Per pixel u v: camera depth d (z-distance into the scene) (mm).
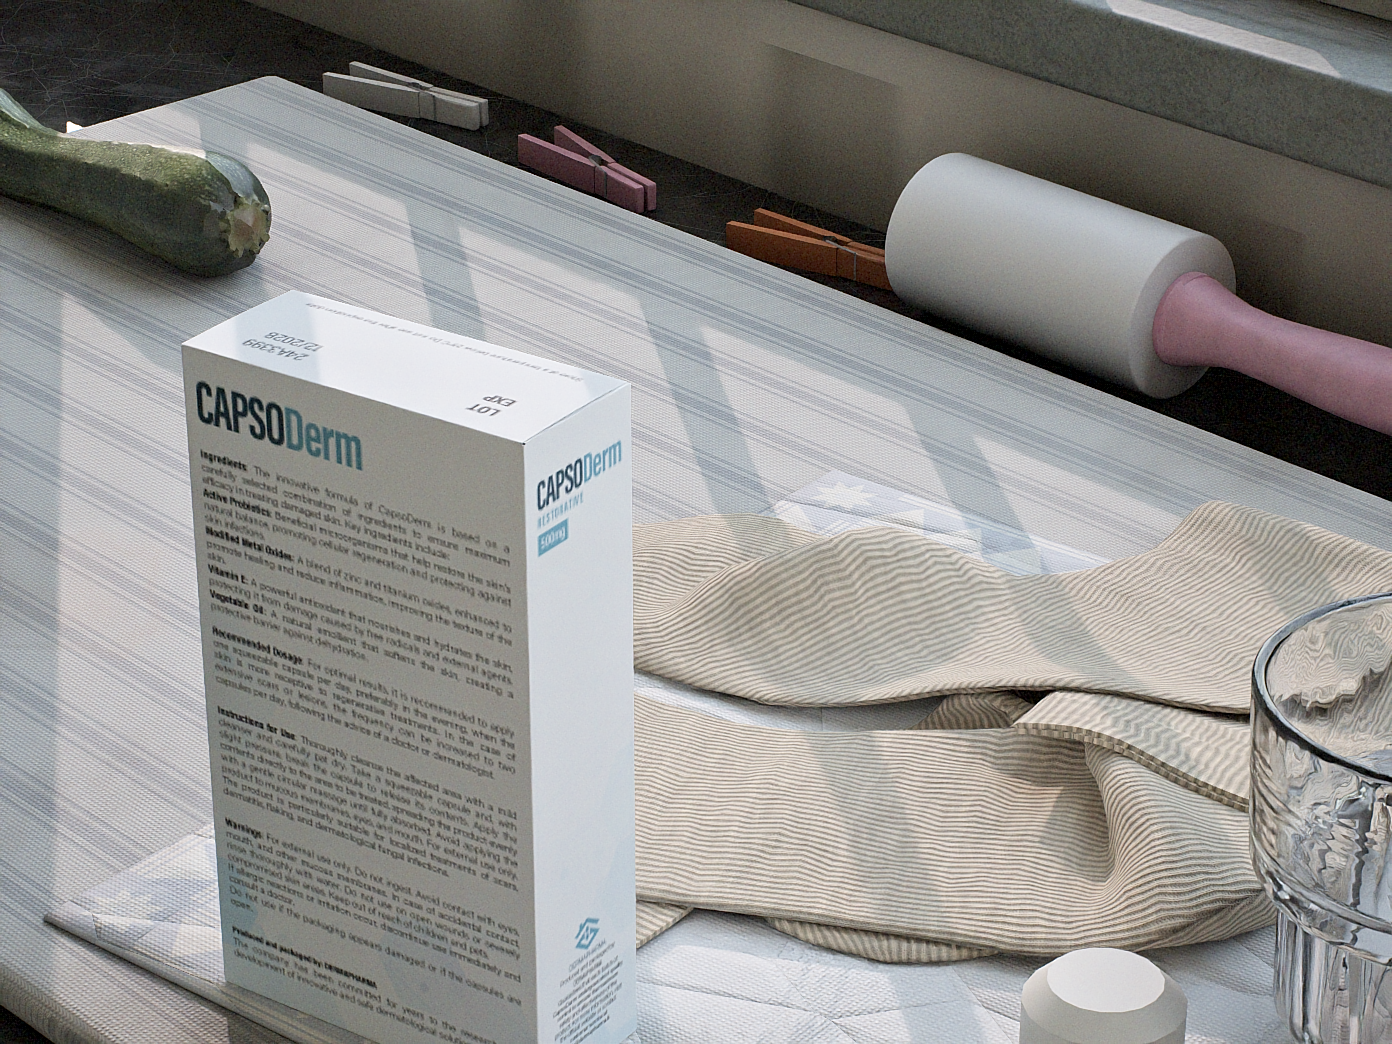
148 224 1130
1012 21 1130
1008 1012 764
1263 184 1089
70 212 1174
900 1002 767
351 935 745
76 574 954
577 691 703
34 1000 774
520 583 679
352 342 708
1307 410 1079
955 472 1011
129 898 805
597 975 738
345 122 1276
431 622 697
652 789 835
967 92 1168
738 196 1243
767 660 895
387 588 700
